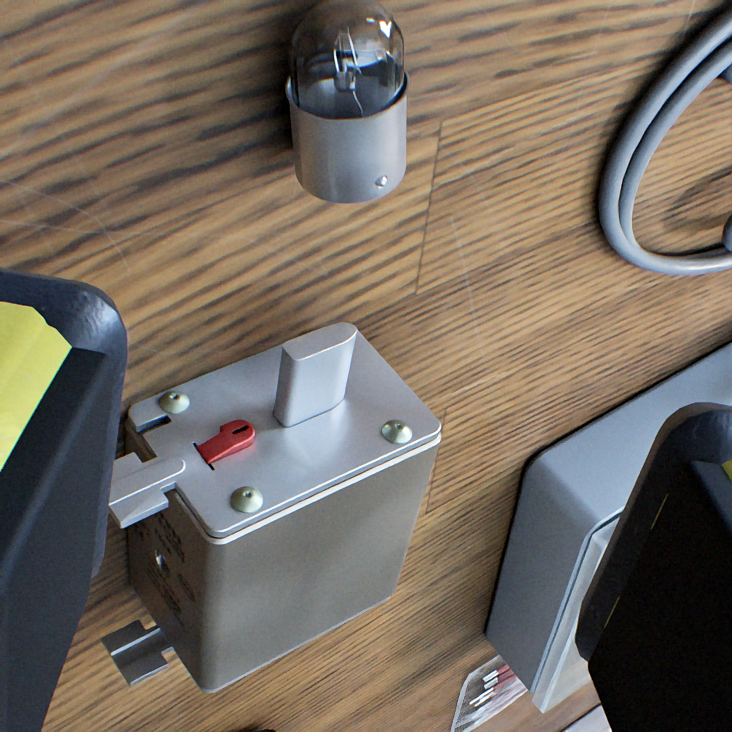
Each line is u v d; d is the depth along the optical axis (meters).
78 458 0.058
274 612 0.197
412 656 0.353
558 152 0.195
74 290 0.062
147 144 0.136
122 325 0.064
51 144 0.125
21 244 0.135
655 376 0.304
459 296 0.213
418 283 0.201
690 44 0.186
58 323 0.061
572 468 0.290
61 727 0.242
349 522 0.189
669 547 0.072
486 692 0.418
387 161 0.144
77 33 0.114
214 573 0.175
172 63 0.127
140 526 0.193
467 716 0.447
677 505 0.072
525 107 0.178
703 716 0.067
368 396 0.187
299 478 0.175
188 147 0.141
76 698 0.237
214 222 0.156
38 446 0.054
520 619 0.346
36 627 0.056
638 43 0.181
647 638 0.074
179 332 0.170
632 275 0.250
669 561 0.072
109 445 0.069
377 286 0.194
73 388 0.059
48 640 0.061
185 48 0.126
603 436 0.296
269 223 0.164
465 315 0.220
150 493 0.168
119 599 0.219
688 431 0.073
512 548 0.324
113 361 0.063
